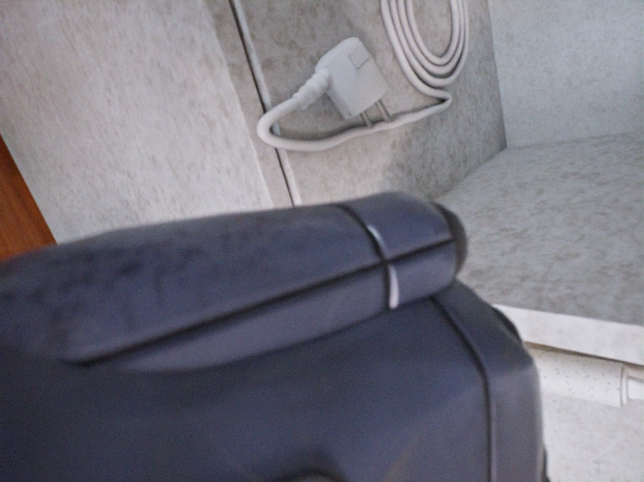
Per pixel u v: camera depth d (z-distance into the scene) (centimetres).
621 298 16.8
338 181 28.4
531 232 25.2
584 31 39.7
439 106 36.4
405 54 32.9
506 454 5.3
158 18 24.7
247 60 23.9
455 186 39.7
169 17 23.9
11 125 64.8
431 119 36.8
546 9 41.0
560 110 43.9
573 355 53.5
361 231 5.1
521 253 22.9
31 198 83.6
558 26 40.9
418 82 33.9
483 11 43.5
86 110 39.4
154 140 32.0
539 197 30.4
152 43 26.3
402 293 5.3
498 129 47.2
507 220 28.0
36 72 45.1
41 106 49.1
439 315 5.4
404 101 33.7
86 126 41.3
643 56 37.5
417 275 5.4
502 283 20.5
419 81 33.9
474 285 21.1
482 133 44.3
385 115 26.5
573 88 42.2
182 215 34.2
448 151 39.2
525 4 42.1
